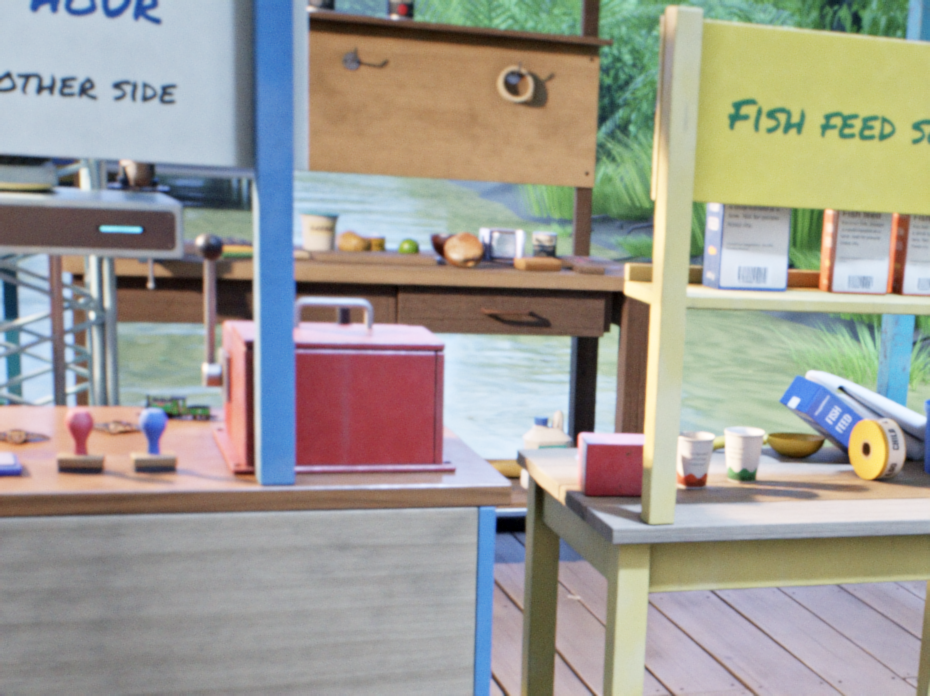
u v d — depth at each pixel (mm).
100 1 1803
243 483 1976
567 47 4822
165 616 1958
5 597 1881
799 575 2320
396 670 2089
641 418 4671
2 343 2681
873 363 12383
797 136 2160
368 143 4670
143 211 2426
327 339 2031
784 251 2224
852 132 2189
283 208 1897
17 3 1773
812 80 2148
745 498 2381
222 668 2001
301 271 4177
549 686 2655
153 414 1977
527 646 2631
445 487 2053
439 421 2104
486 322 4434
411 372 2074
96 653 1937
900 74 2195
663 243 2089
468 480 2082
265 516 1974
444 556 2075
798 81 2141
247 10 1864
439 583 2082
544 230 23910
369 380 2056
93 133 1834
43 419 2240
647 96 25675
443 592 2087
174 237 2455
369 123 4657
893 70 2190
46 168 2462
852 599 4794
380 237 4623
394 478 2062
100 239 2408
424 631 2091
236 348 2055
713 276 2207
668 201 2076
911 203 2251
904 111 2211
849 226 2254
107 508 1900
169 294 4112
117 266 4003
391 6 4523
